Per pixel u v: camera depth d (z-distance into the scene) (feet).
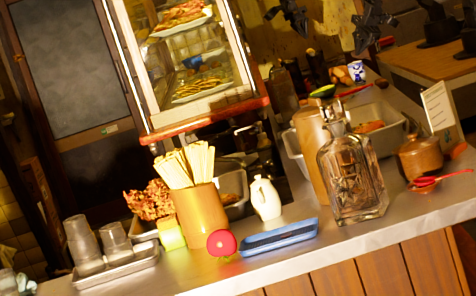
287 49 14.603
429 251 7.408
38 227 18.356
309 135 7.790
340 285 7.438
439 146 7.764
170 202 8.977
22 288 8.049
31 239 18.505
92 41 22.856
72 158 23.262
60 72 22.957
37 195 22.078
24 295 8.060
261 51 14.603
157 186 9.088
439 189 7.354
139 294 7.253
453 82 11.052
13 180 17.802
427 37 13.486
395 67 13.110
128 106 23.070
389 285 7.447
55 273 18.532
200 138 15.827
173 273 7.492
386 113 9.585
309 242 7.152
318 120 7.736
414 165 7.701
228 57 12.640
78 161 23.275
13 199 18.052
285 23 14.543
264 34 14.565
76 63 22.929
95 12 22.754
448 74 11.052
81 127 23.162
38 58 22.899
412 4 22.123
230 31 10.156
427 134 9.111
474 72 11.050
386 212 7.241
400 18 22.169
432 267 7.428
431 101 8.023
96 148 23.233
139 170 23.326
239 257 7.349
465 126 23.557
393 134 8.670
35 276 18.912
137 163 23.300
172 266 7.679
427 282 7.445
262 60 14.623
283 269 6.959
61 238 22.533
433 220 6.919
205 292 6.978
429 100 8.004
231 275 6.999
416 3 22.121
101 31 22.823
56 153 23.199
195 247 7.933
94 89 23.028
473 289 8.299
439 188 7.378
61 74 22.964
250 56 14.075
